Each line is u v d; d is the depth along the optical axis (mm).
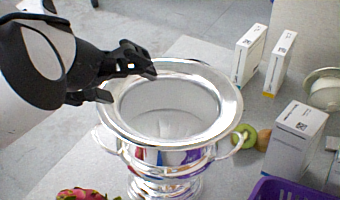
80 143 1211
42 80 543
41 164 2296
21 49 542
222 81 994
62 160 1175
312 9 1380
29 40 564
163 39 2913
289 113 1055
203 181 1148
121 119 928
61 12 3060
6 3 606
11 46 543
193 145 883
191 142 887
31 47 558
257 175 1162
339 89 1232
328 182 1072
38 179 2240
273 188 1077
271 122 1274
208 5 3148
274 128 1055
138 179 1103
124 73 768
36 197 1104
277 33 1480
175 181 988
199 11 3103
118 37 2914
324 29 1403
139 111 1060
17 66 532
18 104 535
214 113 1000
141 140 887
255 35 1278
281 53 1235
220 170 1170
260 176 1161
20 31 558
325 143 1225
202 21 3037
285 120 1042
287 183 1059
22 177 2244
